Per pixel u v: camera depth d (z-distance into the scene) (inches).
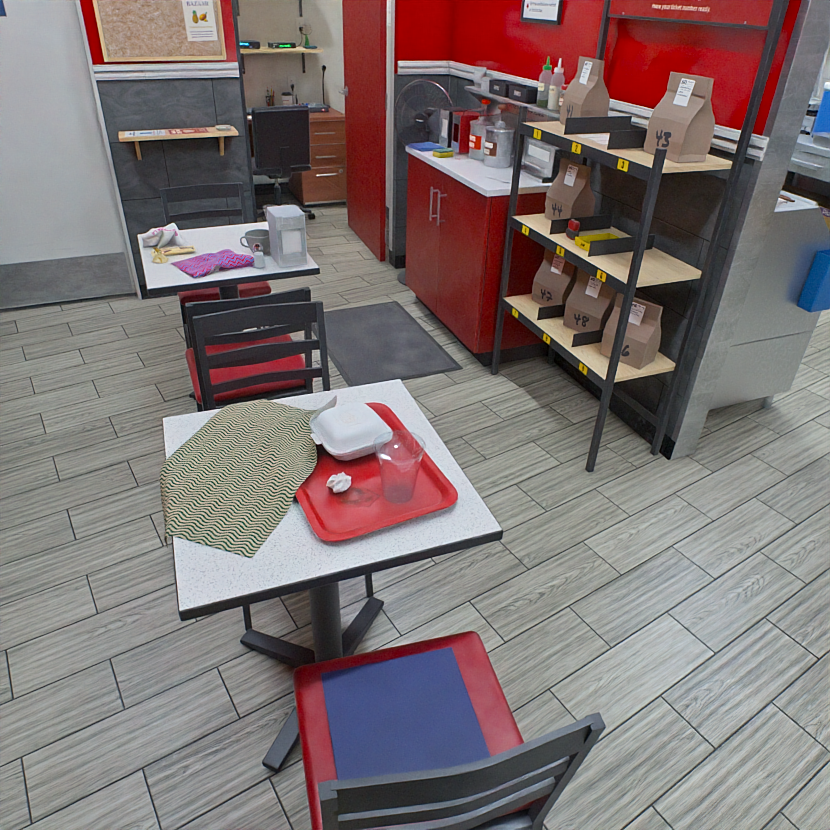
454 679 49.63
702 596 81.47
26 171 132.68
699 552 87.99
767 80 76.78
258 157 183.21
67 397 115.68
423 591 80.94
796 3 71.50
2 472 97.59
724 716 67.71
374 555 45.91
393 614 77.81
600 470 102.61
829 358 137.65
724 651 74.60
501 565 85.01
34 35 121.41
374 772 43.47
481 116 118.15
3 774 60.29
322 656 65.90
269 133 180.67
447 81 152.65
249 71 208.04
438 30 145.78
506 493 97.24
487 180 113.92
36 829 56.42
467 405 117.52
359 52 162.41
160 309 147.78
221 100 136.74
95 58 124.40
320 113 207.42
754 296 100.03
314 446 54.51
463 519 49.31
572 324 107.13
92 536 87.00
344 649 70.70
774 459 106.42
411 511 49.74
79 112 130.82
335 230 199.05
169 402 115.31
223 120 138.93
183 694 68.07
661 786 61.45
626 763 63.27
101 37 122.25
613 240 93.87
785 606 80.41
